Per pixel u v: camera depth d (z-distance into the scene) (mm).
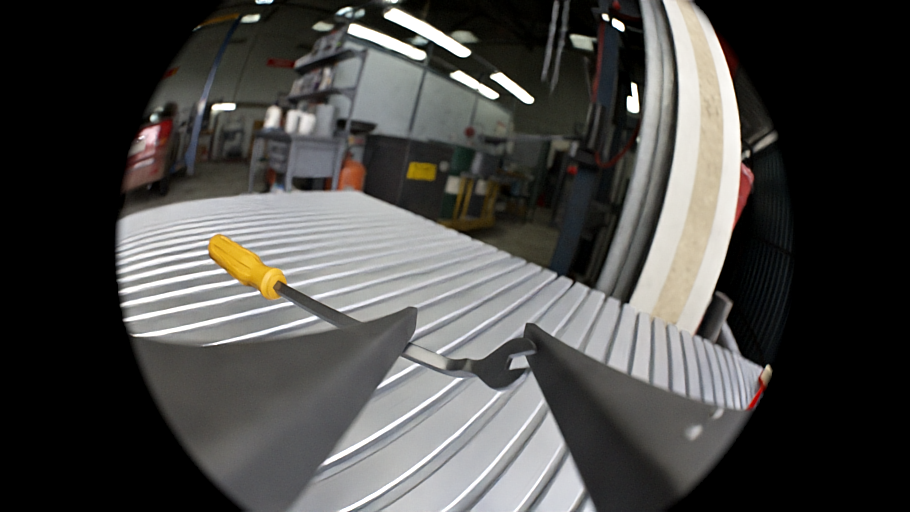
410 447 143
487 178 3829
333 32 1834
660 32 454
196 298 190
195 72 3721
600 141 988
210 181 3492
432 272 402
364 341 57
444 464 135
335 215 552
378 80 2619
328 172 2015
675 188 503
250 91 6139
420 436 153
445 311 311
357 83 1841
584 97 6439
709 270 465
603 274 679
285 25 5723
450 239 568
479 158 3699
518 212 5288
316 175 1939
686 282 508
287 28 5868
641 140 573
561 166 8530
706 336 549
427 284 369
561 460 155
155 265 184
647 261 565
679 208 503
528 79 7230
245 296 233
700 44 320
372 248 433
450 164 3229
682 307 516
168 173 2301
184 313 162
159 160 1558
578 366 56
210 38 3287
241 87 5779
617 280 684
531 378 230
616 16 817
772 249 1273
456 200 3429
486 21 7572
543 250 3801
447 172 3008
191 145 3346
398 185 2560
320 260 351
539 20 6308
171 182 2937
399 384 209
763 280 1456
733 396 172
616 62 884
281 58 6422
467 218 3814
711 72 341
